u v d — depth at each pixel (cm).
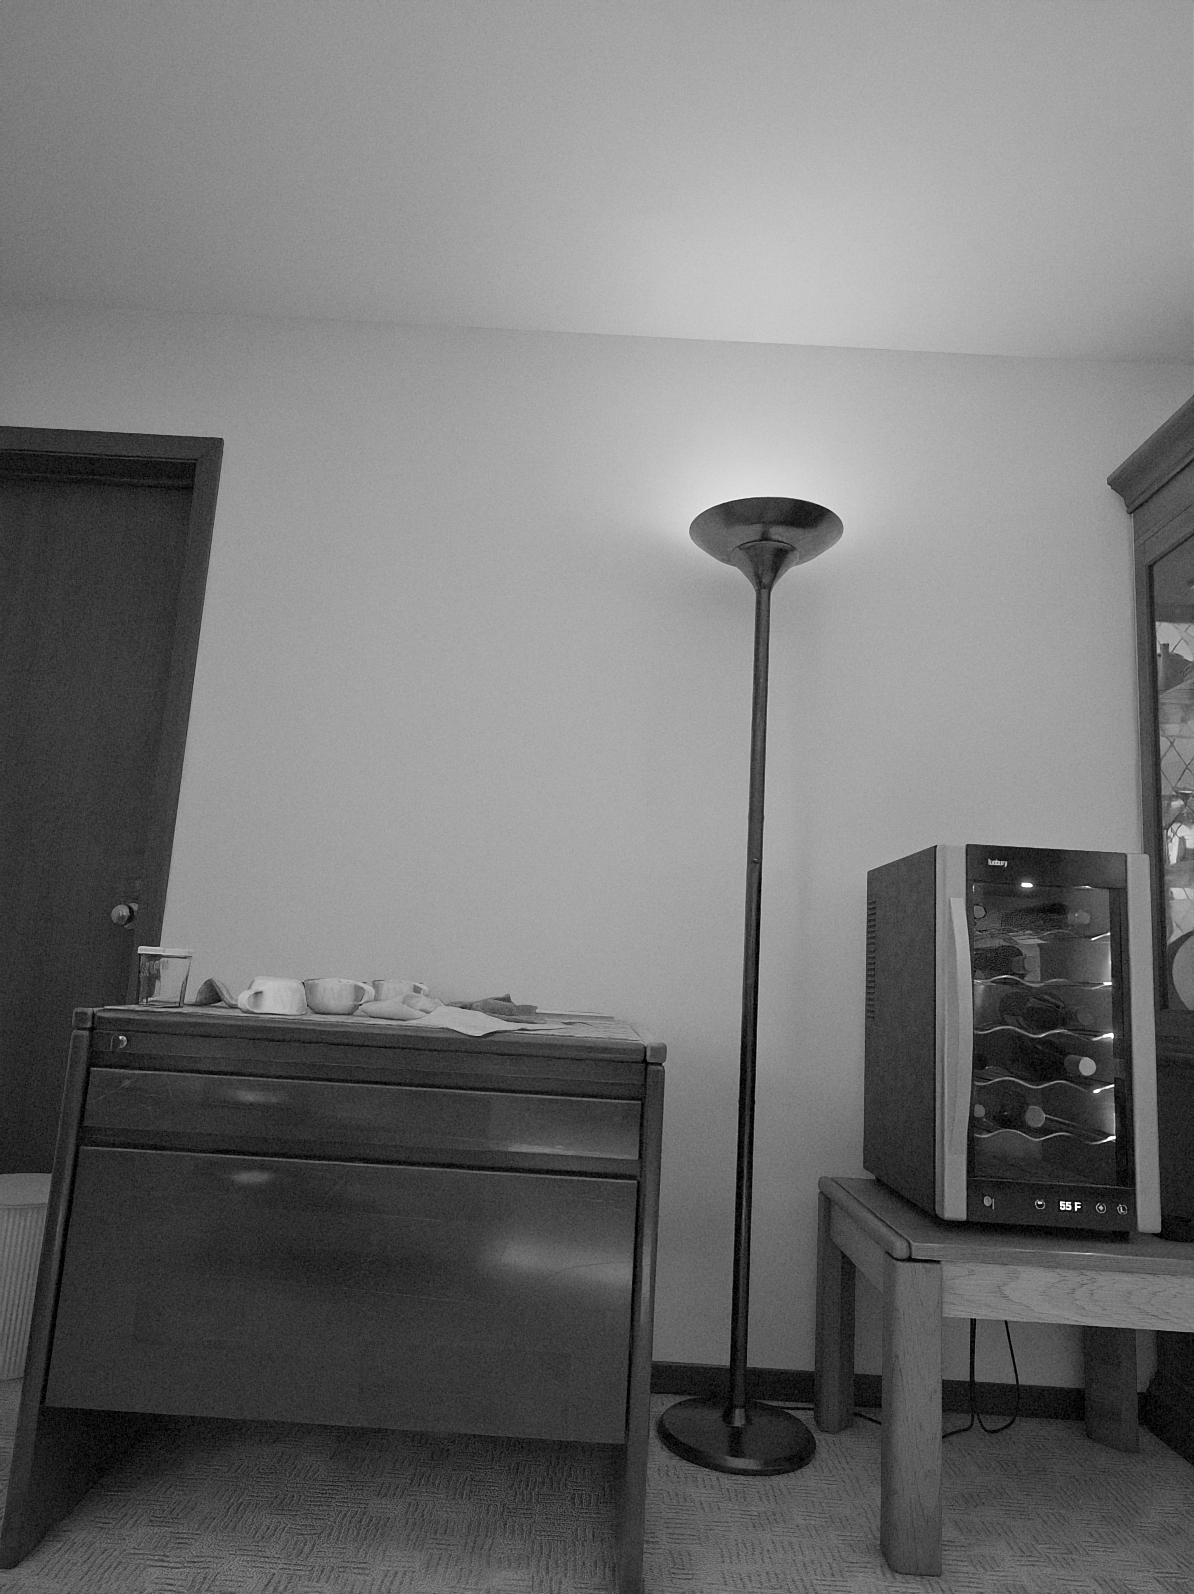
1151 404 255.1
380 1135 152.2
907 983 194.9
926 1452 156.6
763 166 202.8
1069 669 243.7
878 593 246.9
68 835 249.9
